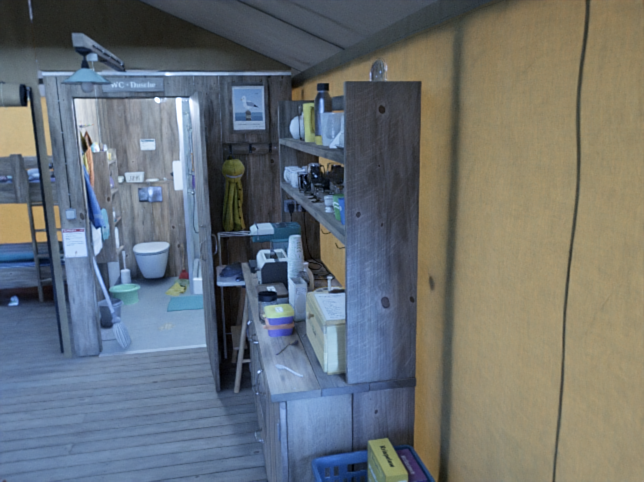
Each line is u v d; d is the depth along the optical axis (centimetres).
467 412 163.0
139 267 586.8
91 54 288.4
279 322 223.5
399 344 184.4
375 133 168.1
